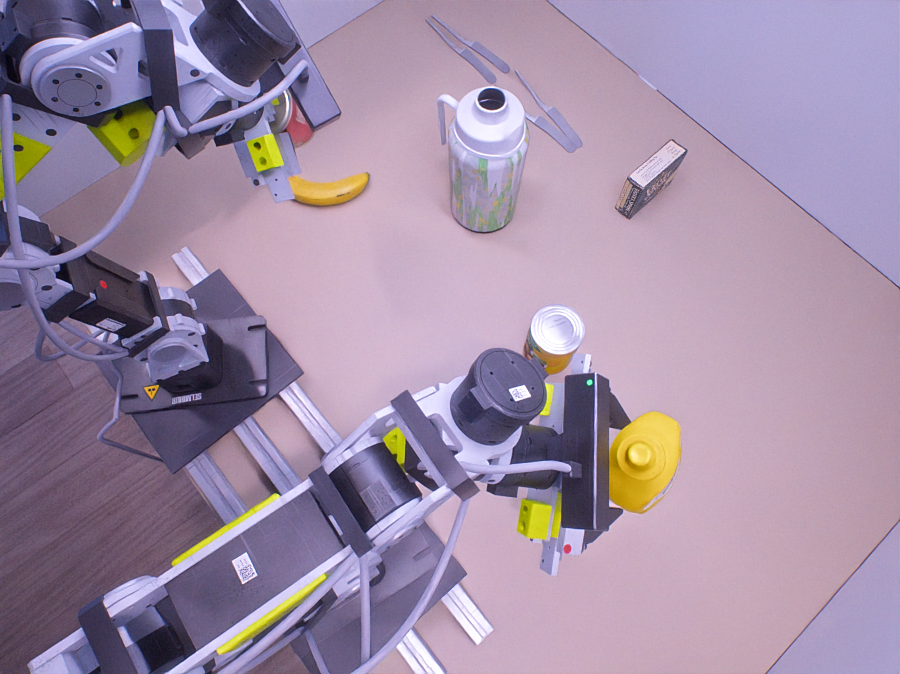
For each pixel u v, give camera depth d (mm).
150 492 1738
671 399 912
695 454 884
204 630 406
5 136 389
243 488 870
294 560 425
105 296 619
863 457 882
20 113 401
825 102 873
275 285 979
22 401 1831
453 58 1138
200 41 435
